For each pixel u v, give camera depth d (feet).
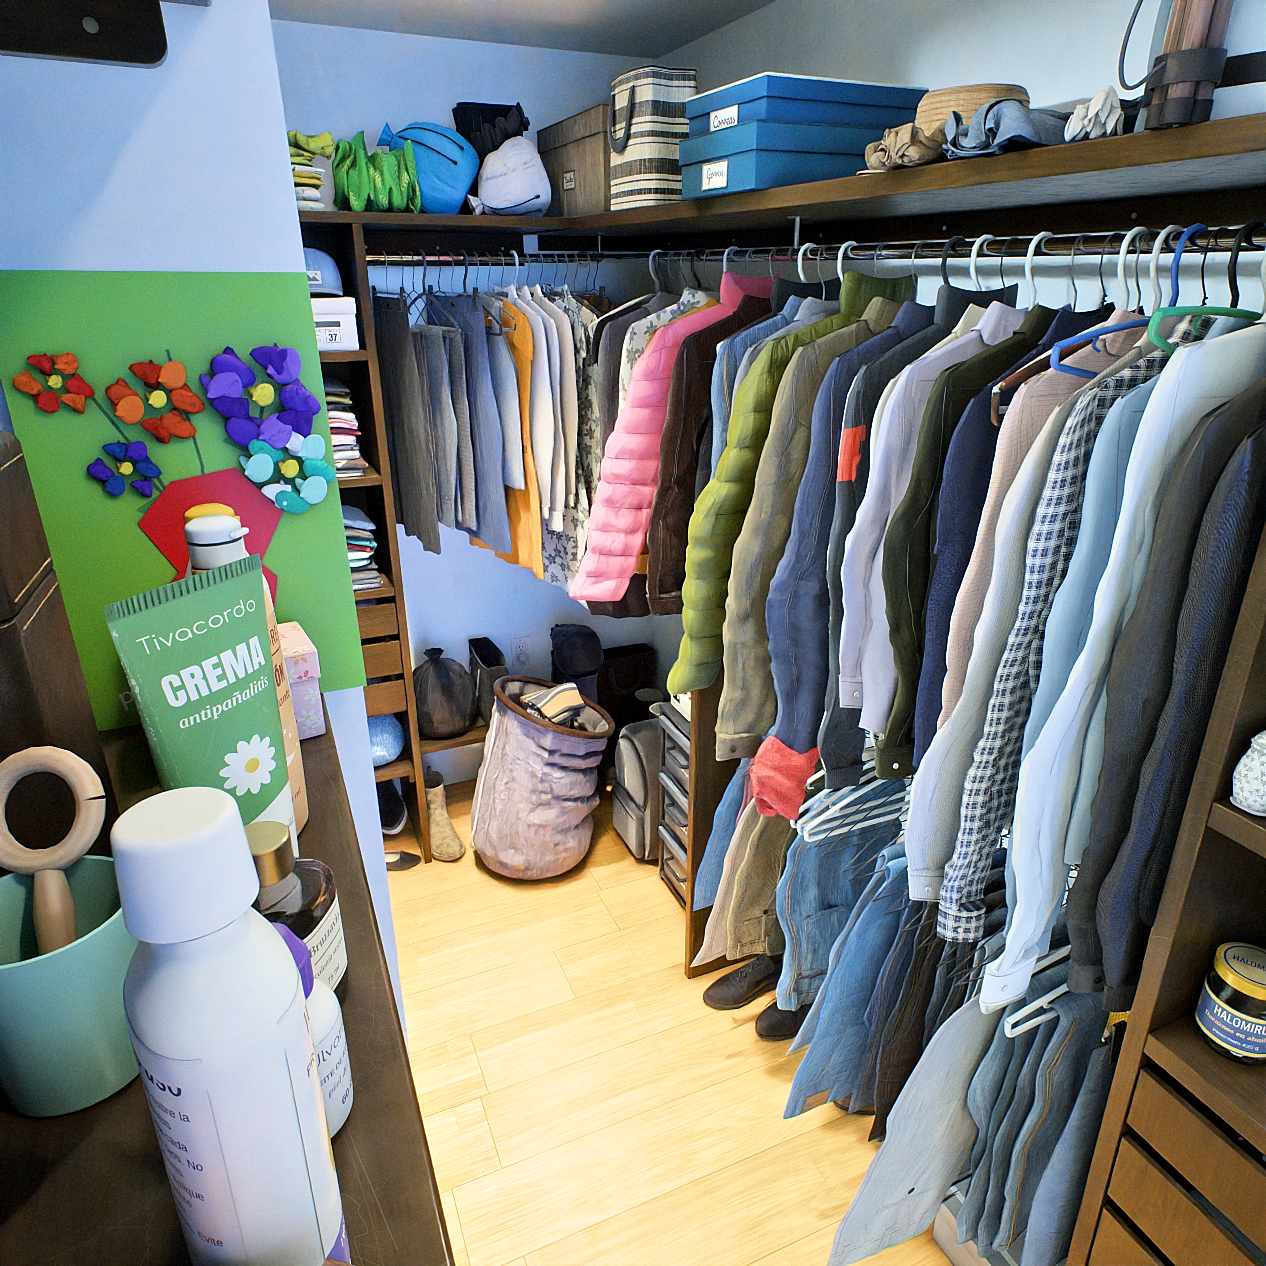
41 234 1.915
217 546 1.504
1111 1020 4.362
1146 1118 3.564
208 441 2.124
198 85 1.933
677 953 8.259
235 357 2.087
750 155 4.918
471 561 10.064
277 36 7.715
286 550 2.247
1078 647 3.495
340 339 7.478
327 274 7.530
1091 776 3.508
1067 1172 3.999
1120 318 3.576
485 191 7.826
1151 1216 3.623
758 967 7.754
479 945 8.360
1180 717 3.144
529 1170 6.300
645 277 9.733
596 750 8.940
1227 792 3.105
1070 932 3.647
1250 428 2.939
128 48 1.820
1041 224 5.040
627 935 8.480
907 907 5.039
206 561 1.508
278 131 2.017
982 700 3.759
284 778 1.480
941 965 4.946
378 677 9.076
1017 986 3.810
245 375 2.089
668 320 6.911
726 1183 6.212
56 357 1.961
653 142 6.264
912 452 4.207
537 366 8.011
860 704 4.716
